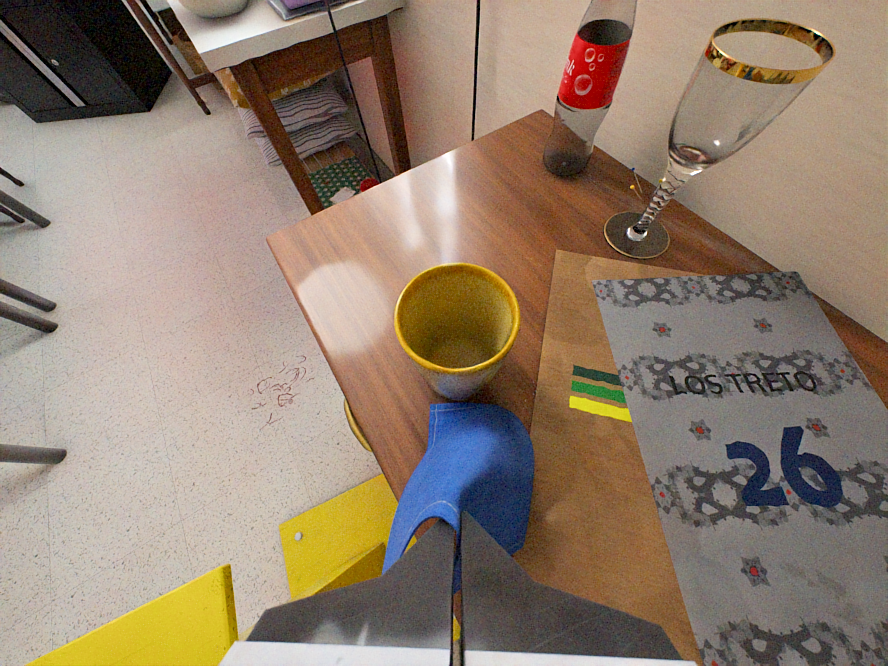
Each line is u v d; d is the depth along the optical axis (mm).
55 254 1381
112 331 1186
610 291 321
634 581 218
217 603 222
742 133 221
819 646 196
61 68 1656
